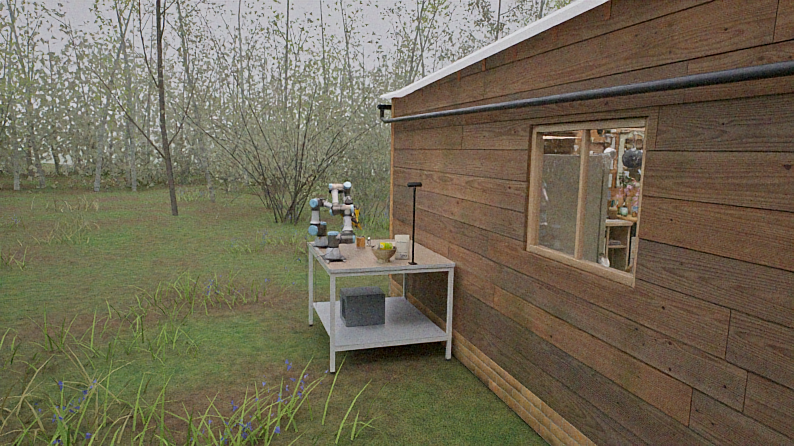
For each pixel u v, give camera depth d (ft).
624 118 8.414
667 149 7.493
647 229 7.878
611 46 8.542
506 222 11.901
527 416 11.230
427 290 16.848
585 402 9.398
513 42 11.292
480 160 13.064
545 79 10.311
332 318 13.394
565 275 9.837
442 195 15.470
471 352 13.811
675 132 7.362
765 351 6.208
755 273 6.304
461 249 14.282
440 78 15.385
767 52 6.113
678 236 7.342
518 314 11.495
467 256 13.922
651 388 7.901
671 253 7.478
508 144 11.727
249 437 10.194
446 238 15.220
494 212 12.439
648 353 7.928
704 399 7.034
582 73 9.235
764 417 6.247
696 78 6.691
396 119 18.543
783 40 5.927
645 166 7.900
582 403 9.478
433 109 15.995
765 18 6.125
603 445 8.957
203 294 20.444
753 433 6.393
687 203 7.200
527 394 11.212
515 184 11.497
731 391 6.640
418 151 17.334
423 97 16.775
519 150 11.310
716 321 6.818
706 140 6.890
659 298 7.704
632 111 8.139
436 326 15.165
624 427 8.483
